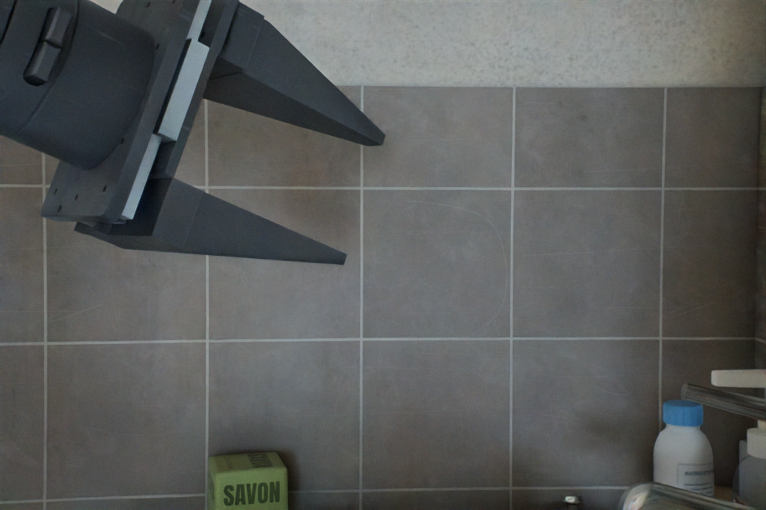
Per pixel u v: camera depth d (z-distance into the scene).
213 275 1.073
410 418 1.095
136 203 0.425
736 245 1.113
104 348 1.068
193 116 0.432
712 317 1.115
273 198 1.073
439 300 1.092
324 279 1.082
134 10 0.472
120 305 1.067
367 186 1.080
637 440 1.115
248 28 0.450
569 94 1.092
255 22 0.452
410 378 1.093
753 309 1.118
